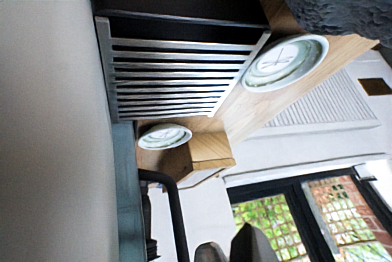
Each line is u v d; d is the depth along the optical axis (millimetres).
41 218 65
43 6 96
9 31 87
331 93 1507
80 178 74
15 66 82
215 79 197
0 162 68
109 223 100
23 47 86
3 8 90
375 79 1911
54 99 80
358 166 1508
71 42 94
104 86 165
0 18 88
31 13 93
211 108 248
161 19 133
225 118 419
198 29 192
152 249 640
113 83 171
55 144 74
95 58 107
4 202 65
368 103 1758
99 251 72
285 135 1260
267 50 223
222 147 465
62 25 96
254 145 1246
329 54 297
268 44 250
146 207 684
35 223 64
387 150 1570
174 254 885
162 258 867
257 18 155
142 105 213
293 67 285
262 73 285
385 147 1579
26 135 73
